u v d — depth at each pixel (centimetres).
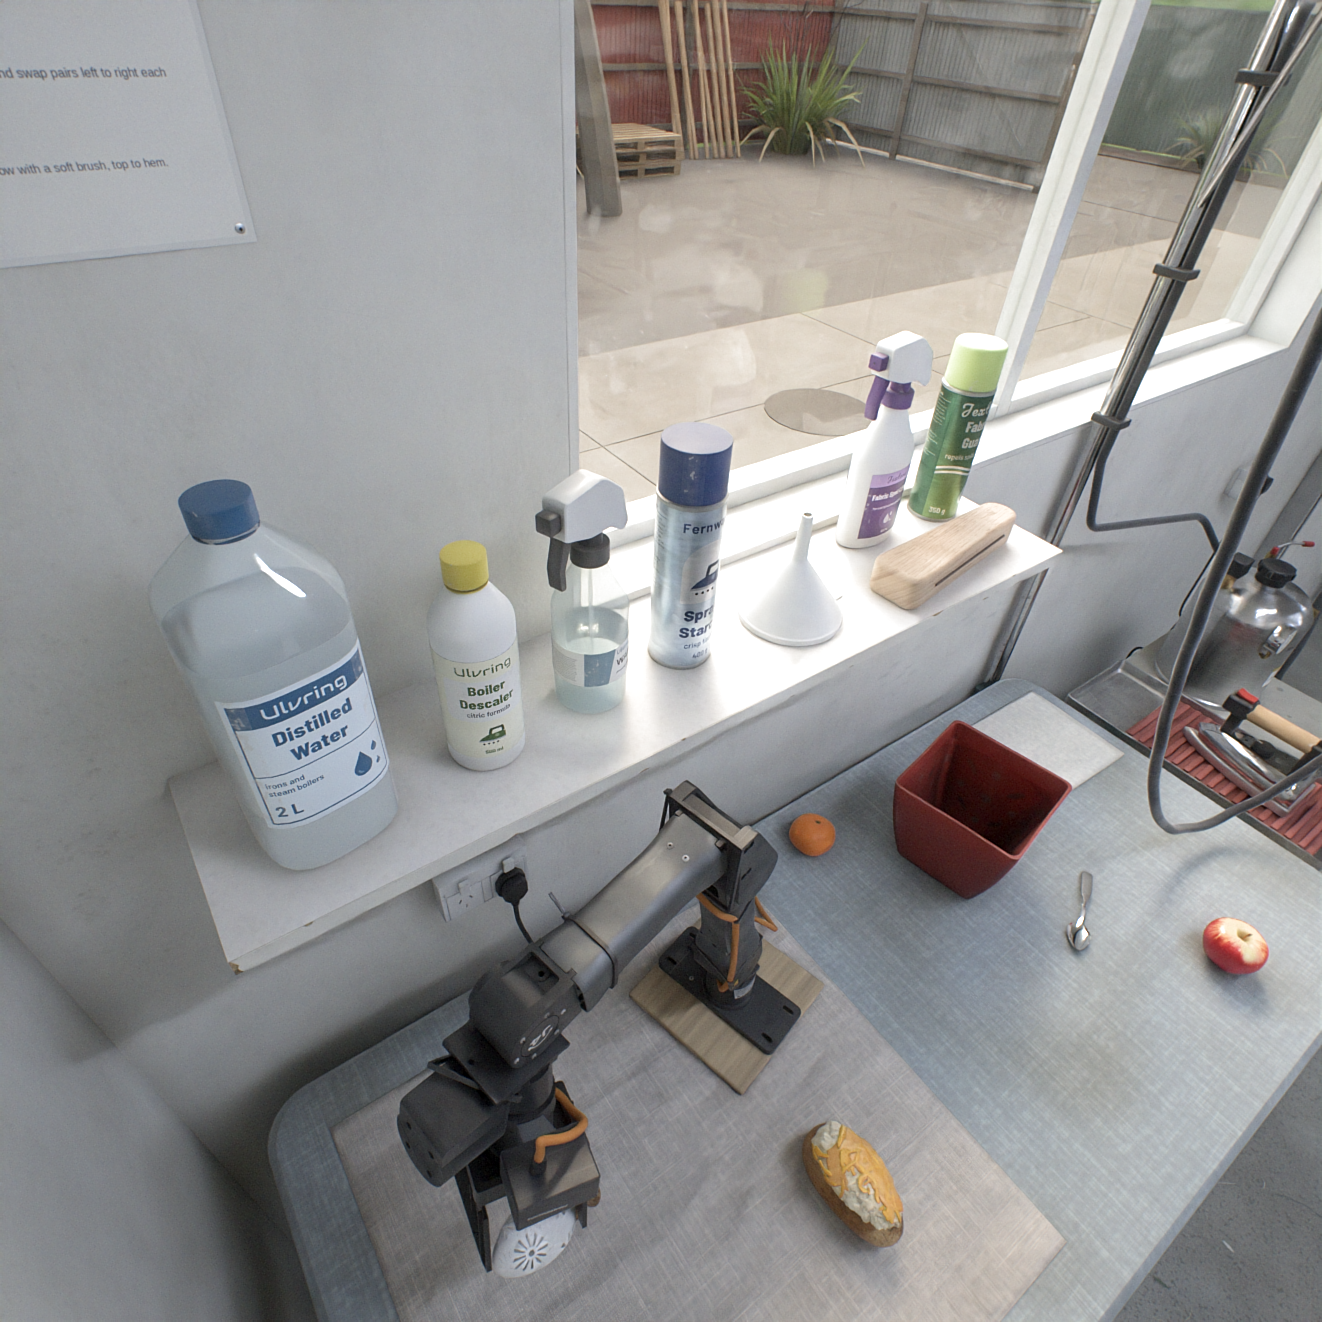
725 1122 95.5
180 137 44.8
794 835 123.7
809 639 84.5
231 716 50.0
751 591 87.8
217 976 84.5
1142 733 154.1
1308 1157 178.7
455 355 61.6
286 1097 104.6
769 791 137.6
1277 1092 101.4
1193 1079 101.9
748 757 126.3
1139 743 150.4
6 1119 52.4
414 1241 85.1
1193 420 155.6
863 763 140.5
